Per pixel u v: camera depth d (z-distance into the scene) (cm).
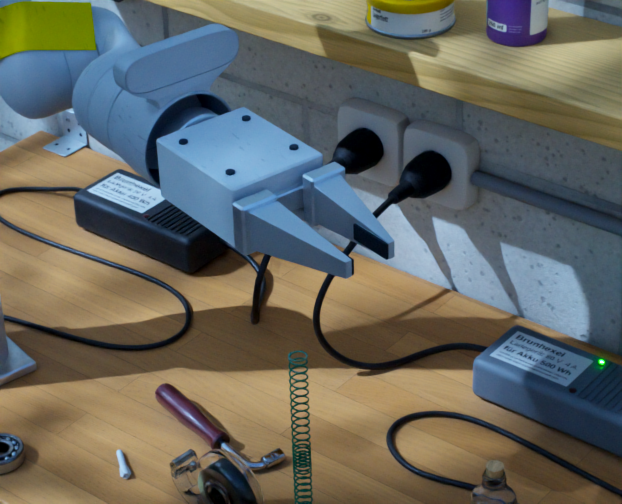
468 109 166.4
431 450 155.4
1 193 197.3
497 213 170.1
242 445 156.7
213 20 157.6
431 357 167.8
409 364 166.9
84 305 177.3
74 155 205.5
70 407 162.3
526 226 168.5
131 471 153.9
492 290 175.4
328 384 164.4
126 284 180.6
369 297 177.3
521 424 158.3
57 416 161.2
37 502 150.5
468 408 160.6
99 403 162.7
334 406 161.4
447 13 149.8
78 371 167.3
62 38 121.7
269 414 160.6
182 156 107.8
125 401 162.9
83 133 206.9
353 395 162.8
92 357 169.3
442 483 151.4
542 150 162.8
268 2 157.0
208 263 183.8
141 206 185.1
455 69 141.6
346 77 175.0
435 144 168.3
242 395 163.3
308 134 182.3
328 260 100.4
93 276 182.1
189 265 180.4
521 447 155.4
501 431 156.8
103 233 187.4
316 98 179.1
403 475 152.4
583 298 167.9
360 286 179.1
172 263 181.9
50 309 176.9
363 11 154.7
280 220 102.7
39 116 123.2
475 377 160.1
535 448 154.5
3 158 205.3
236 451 154.0
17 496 151.3
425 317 173.9
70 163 203.8
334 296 177.6
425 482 151.5
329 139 180.6
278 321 173.9
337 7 155.7
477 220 172.3
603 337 168.6
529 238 168.9
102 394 164.0
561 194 163.8
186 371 166.9
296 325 173.2
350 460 154.4
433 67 143.1
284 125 184.1
